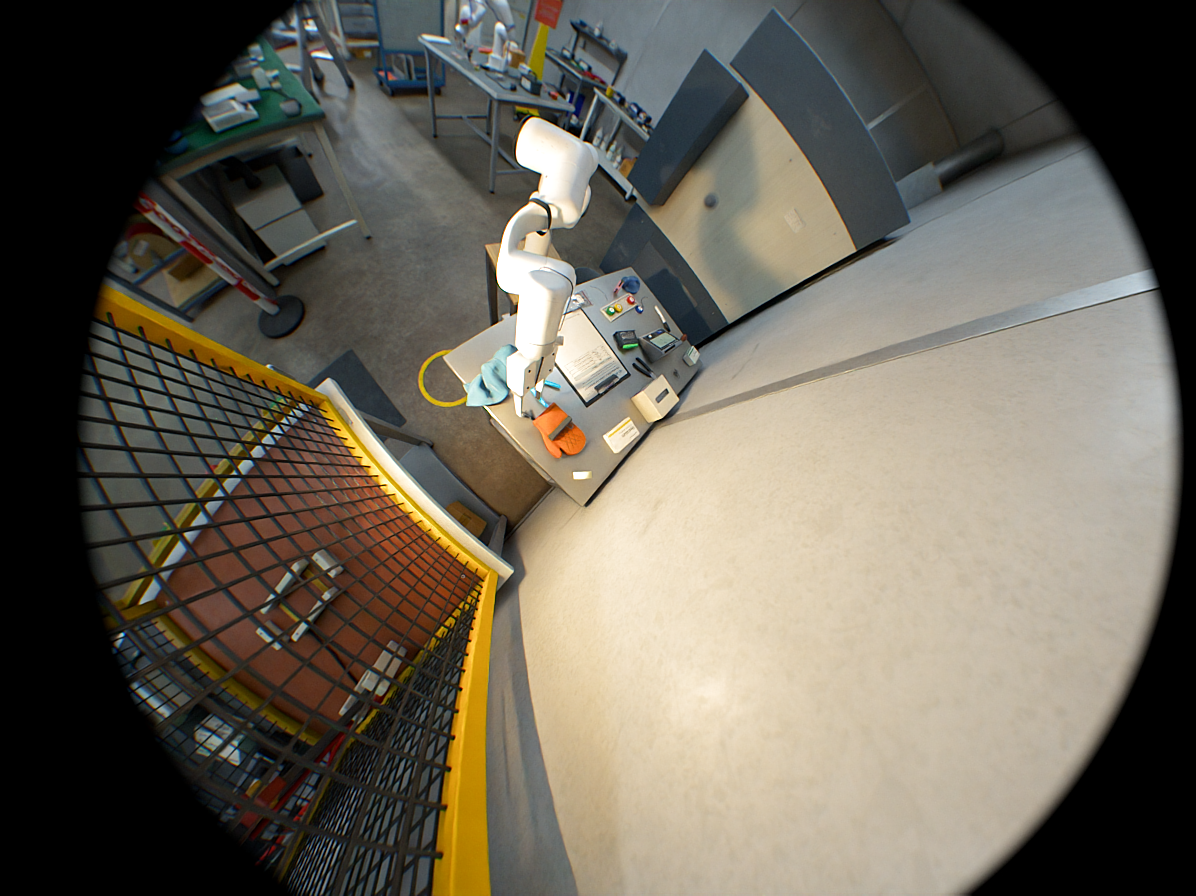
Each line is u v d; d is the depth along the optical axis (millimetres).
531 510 1208
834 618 110
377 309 813
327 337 656
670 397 742
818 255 728
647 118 1287
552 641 284
